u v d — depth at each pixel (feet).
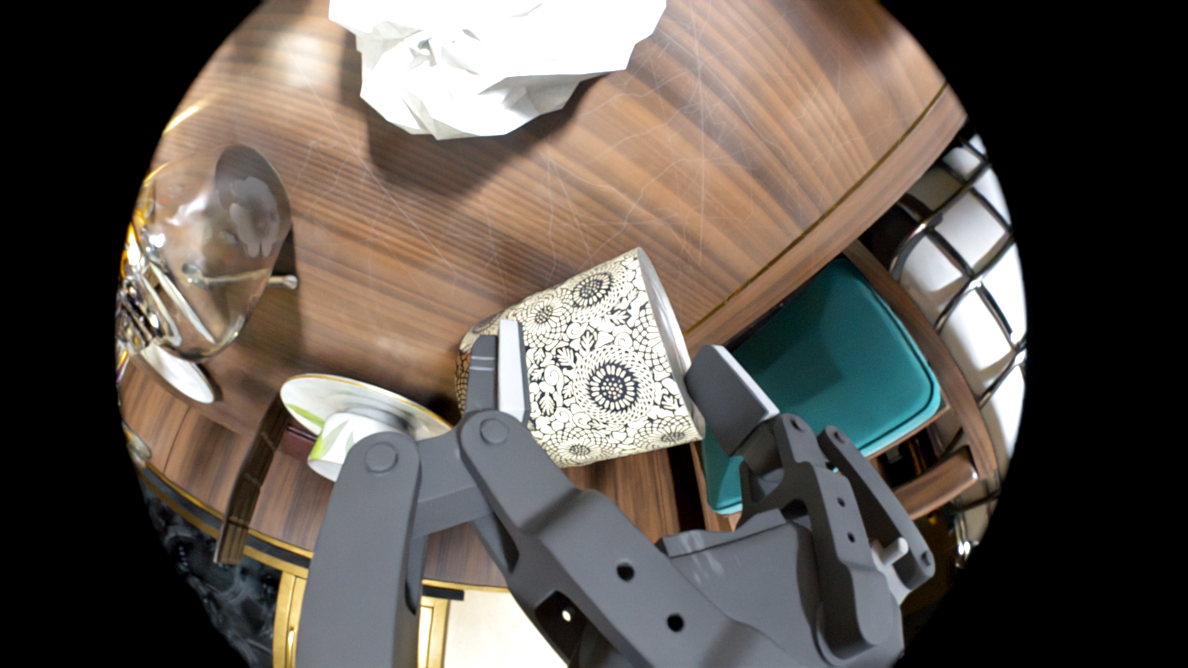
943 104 0.180
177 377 0.732
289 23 0.171
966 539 1.315
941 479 0.591
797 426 0.251
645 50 0.246
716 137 0.308
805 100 0.258
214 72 0.165
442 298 0.501
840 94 0.241
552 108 0.262
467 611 2.485
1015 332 0.777
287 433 0.951
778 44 0.219
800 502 0.195
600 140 0.319
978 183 1.111
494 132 0.252
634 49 0.246
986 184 1.016
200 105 0.191
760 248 0.416
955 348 1.394
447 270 0.457
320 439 0.650
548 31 0.186
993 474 0.817
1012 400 0.735
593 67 0.213
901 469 10.182
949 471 0.570
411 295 0.495
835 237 0.389
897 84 0.201
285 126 0.271
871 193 0.326
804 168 0.320
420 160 0.331
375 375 0.682
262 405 0.871
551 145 0.324
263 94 0.229
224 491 1.779
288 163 0.309
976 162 1.090
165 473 1.361
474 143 0.320
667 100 0.283
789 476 0.214
